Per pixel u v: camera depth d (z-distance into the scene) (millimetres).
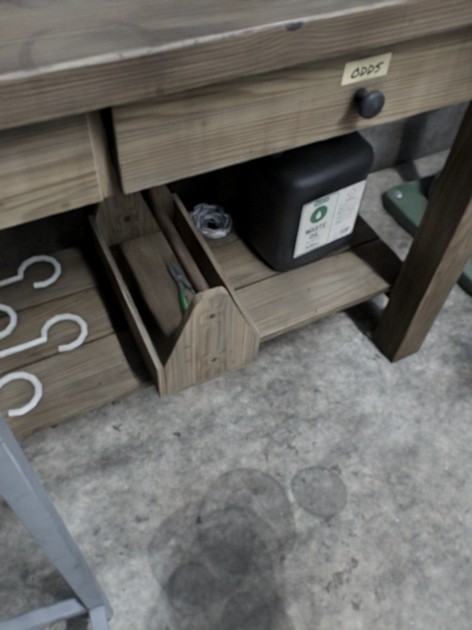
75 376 1063
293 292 1221
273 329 1157
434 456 1219
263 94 587
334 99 639
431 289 1147
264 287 1226
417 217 1621
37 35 449
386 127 1683
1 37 444
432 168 1851
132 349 1107
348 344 1391
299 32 502
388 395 1307
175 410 1253
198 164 615
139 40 454
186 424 1233
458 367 1366
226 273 1245
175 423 1233
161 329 1128
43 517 561
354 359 1364
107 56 438
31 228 1343
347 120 674
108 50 441
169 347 948
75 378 1060
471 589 1057
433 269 1107
